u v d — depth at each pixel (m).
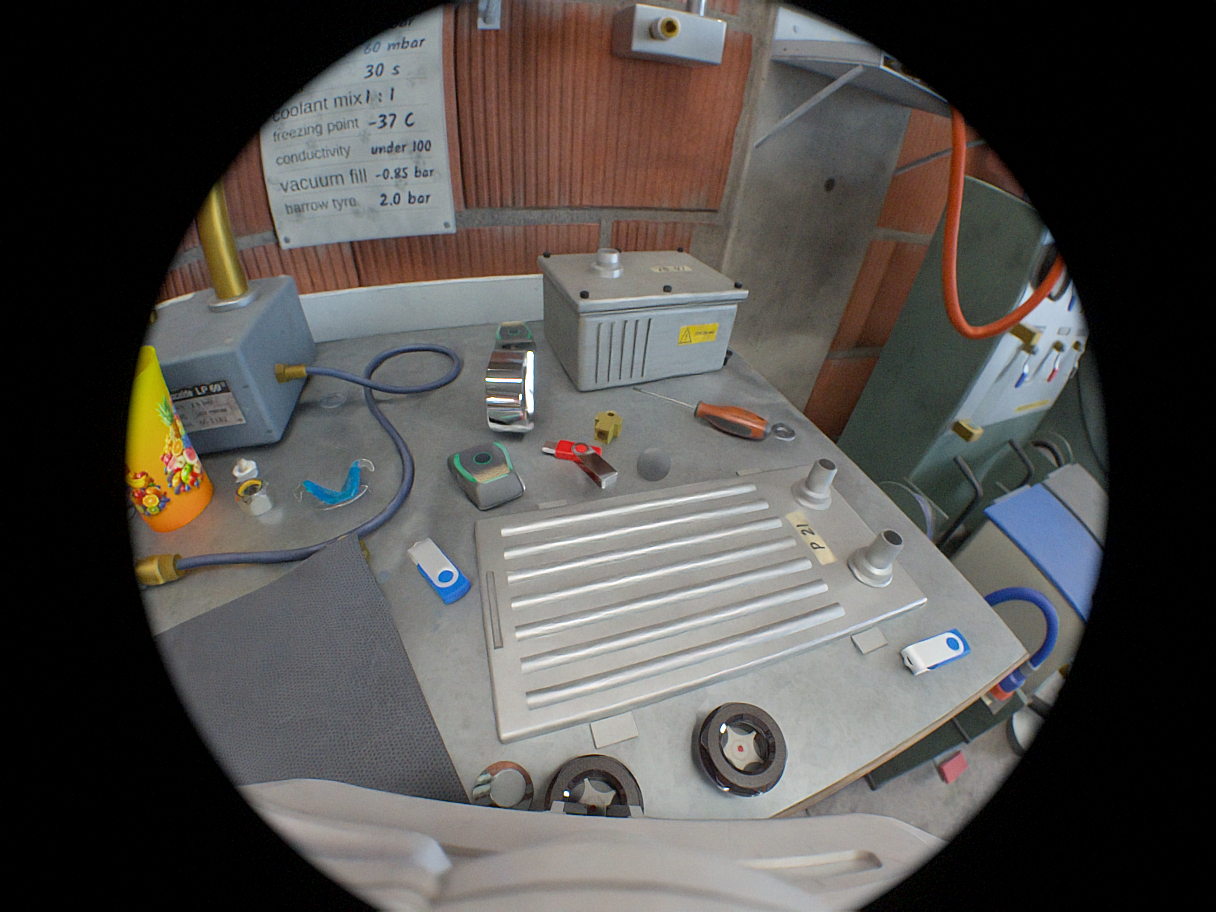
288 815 0.071
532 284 0.554
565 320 0.445
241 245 0.430
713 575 0.288
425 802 0.122
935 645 0.259
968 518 0.945
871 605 0.279
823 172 0.589
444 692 0.229
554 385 0.470
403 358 0.489
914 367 0.616
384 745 0.203
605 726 0.222
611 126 0.489
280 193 0.410
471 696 0.229
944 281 0.393
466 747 0.210
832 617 0.268
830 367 0.908
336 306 0.486
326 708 0.212
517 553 0.286
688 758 0.215
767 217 0.613
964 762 0.833
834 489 0.363
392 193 0.456
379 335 0.528
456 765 0.203
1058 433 0.837
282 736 0.197
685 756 0.216
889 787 0.924
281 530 0.296
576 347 0.430
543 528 0.305
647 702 0.228
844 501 0.353
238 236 0.421
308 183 0.416
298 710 0.209
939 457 0.653
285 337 0.379
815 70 0.468
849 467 0.406
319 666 0.228
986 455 0.739
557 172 0.506
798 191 0.599
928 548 0.336
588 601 0.266
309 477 0.338
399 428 0.394
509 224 0.531
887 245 0.742
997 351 0.510
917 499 0.585
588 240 0.578
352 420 0.397
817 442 0.432
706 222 0.615
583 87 0.451
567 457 0.376
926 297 0.574
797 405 0.921
